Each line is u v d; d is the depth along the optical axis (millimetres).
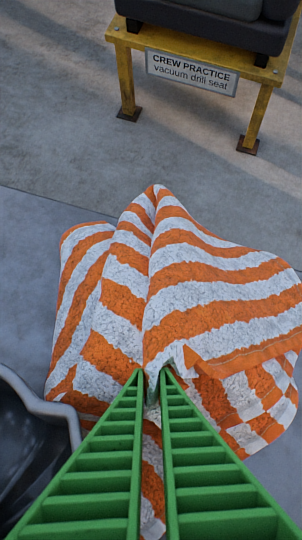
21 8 1530
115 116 1357
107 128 1334
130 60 1163
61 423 214
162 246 225
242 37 968
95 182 1247
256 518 92
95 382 200
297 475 260
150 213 300
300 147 1366
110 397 205
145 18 996
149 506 240
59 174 1249
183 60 1054
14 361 274
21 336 281
